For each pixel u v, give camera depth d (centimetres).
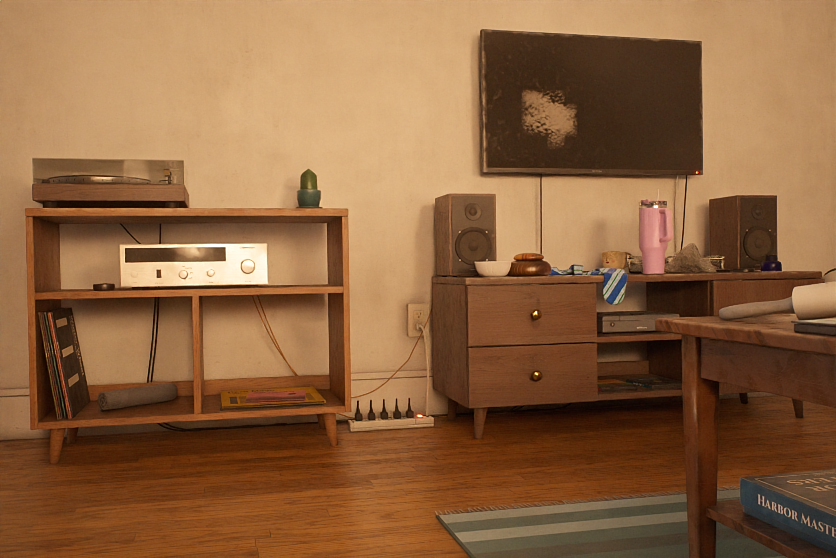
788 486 123.6
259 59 293.6
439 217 292.5
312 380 290.0
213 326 291.2
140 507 194.6
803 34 344.9
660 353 311.4
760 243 307.3
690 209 333.8
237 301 293.0
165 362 287.6
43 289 245.7
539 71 307.6
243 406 252.0
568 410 313.7
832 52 348.3
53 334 239.2
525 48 306.3
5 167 275.0
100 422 238.9
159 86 285.9
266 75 294.3
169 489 210.1
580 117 311.7
